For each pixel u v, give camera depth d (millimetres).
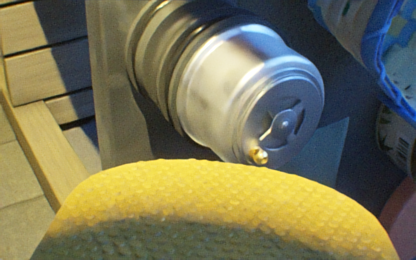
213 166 196
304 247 149
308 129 333
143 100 410
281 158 332
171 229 151
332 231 159
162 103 352
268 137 317
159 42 364
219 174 191
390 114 553
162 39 364
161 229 150
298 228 159
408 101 457
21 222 885
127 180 178
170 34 363
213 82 312
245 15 336
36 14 958
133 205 161
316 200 179
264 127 316
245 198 175
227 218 159
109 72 384
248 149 313
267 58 303
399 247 694
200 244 145
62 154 901
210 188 179
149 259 134
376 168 618
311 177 557
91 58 400
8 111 1066
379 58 354
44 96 1043
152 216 156
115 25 369
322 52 484
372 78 539
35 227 877
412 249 721
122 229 146
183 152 454
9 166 1011
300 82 310
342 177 589
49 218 897
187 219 156
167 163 196
